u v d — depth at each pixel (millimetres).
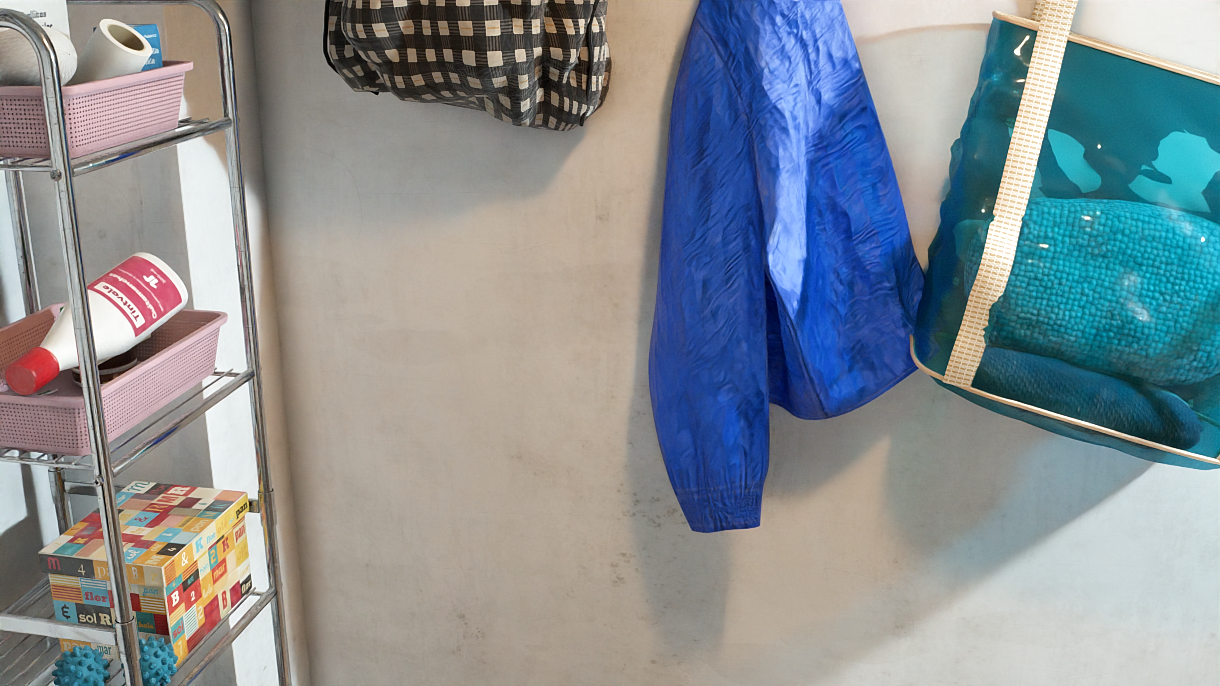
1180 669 1622
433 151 1610
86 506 1640
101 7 1417
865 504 1640
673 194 1481
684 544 1712
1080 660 1646
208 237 1535
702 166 1443
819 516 1658
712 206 1445
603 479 1706
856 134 1441
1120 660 1635
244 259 1386
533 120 1460
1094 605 1619
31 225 1525
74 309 1097
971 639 1669
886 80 1469
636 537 1723
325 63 1603
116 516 1166
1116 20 1397
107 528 1164
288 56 1610
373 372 1727
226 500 1454
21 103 1078
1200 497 1546
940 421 1584
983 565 1633
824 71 1422
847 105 1434
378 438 1758
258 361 1428
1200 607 1590
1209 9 1373
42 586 1516
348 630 1871
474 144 1596
